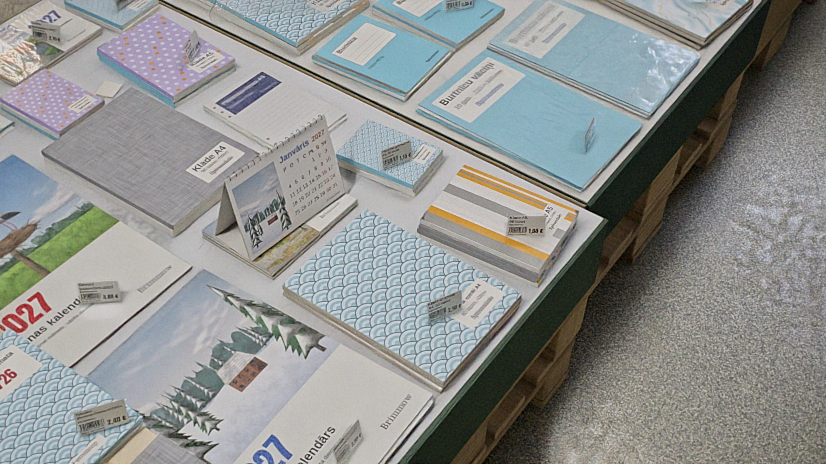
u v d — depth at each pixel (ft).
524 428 6.870
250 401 5.138
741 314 7.569
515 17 7.394
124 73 6.803
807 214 8.265
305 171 5.831
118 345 5.398
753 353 7.339
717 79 7.431
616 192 6.524
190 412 5.085
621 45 7.144
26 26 7.061
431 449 5.228
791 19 9.994
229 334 5.405
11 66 6.777
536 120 6.601
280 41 7.031
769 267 7.880
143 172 6.100
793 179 8.525
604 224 6.096
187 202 5.951
